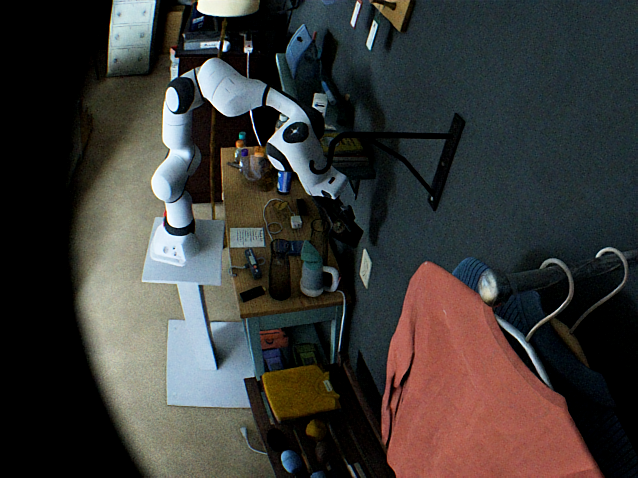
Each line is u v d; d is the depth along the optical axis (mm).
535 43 742
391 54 1151
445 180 958
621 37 619
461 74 901
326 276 1444
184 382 1361
